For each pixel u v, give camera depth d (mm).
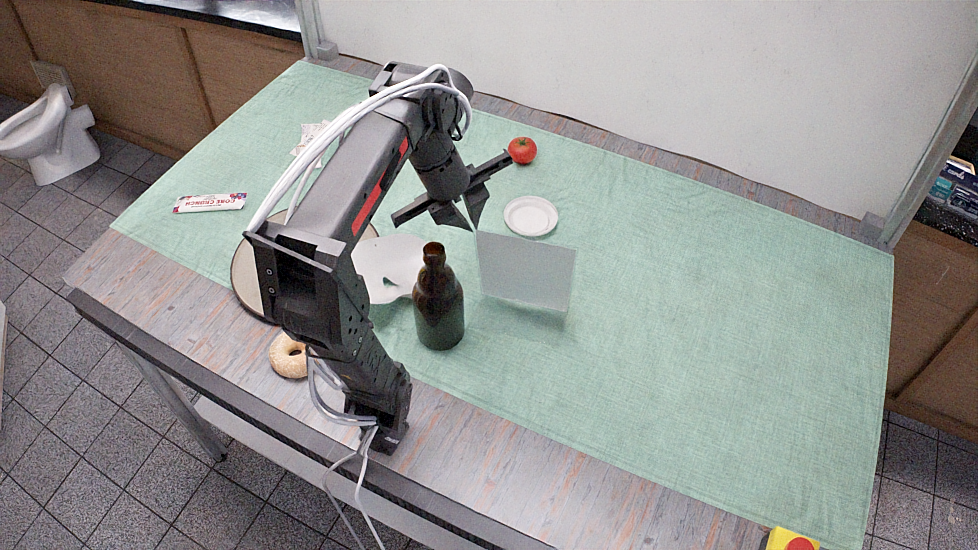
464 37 1324
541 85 1329
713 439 887
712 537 794
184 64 2080
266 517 1623
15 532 1520
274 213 1167
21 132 2397
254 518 1621
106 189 2450
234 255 1077
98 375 1883
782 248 1127
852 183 1134
